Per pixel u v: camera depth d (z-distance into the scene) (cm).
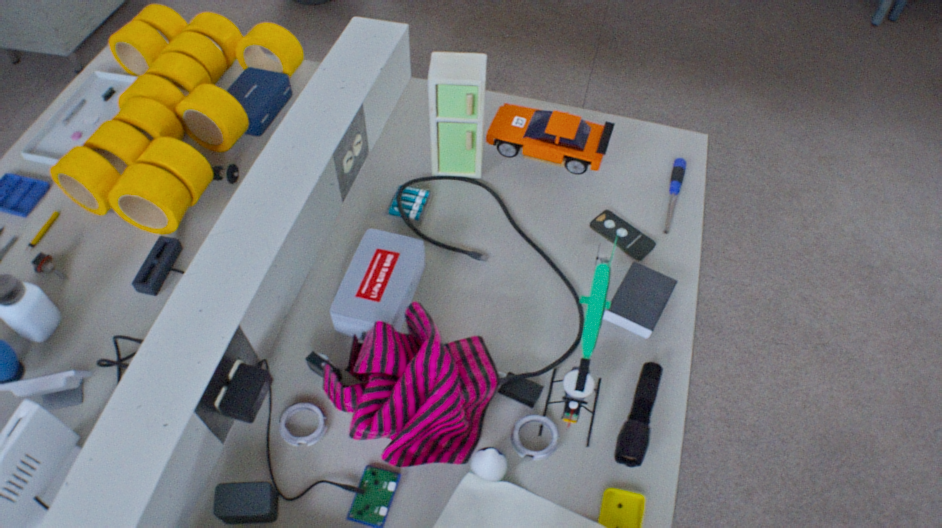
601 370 88.0
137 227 99.2
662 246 100.6
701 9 273.7
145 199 92.1
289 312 92.1
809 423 162.8
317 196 92.5
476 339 89.6
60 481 75.5
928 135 231.9
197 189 98.1
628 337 91.0
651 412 82.0
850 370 172.0
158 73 107.4
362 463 79.6
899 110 239.8
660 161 111.4
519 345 89.9
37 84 236.3
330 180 95.9
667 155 112.4
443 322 91.8
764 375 171.0
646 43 256.4
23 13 213.7
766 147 223.2
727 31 264.6
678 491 152.3
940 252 197.8
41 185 105.1
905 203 210.1
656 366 85.4
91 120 114.4
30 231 99.4
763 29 267.2
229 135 104.6
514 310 93.2
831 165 219.3
